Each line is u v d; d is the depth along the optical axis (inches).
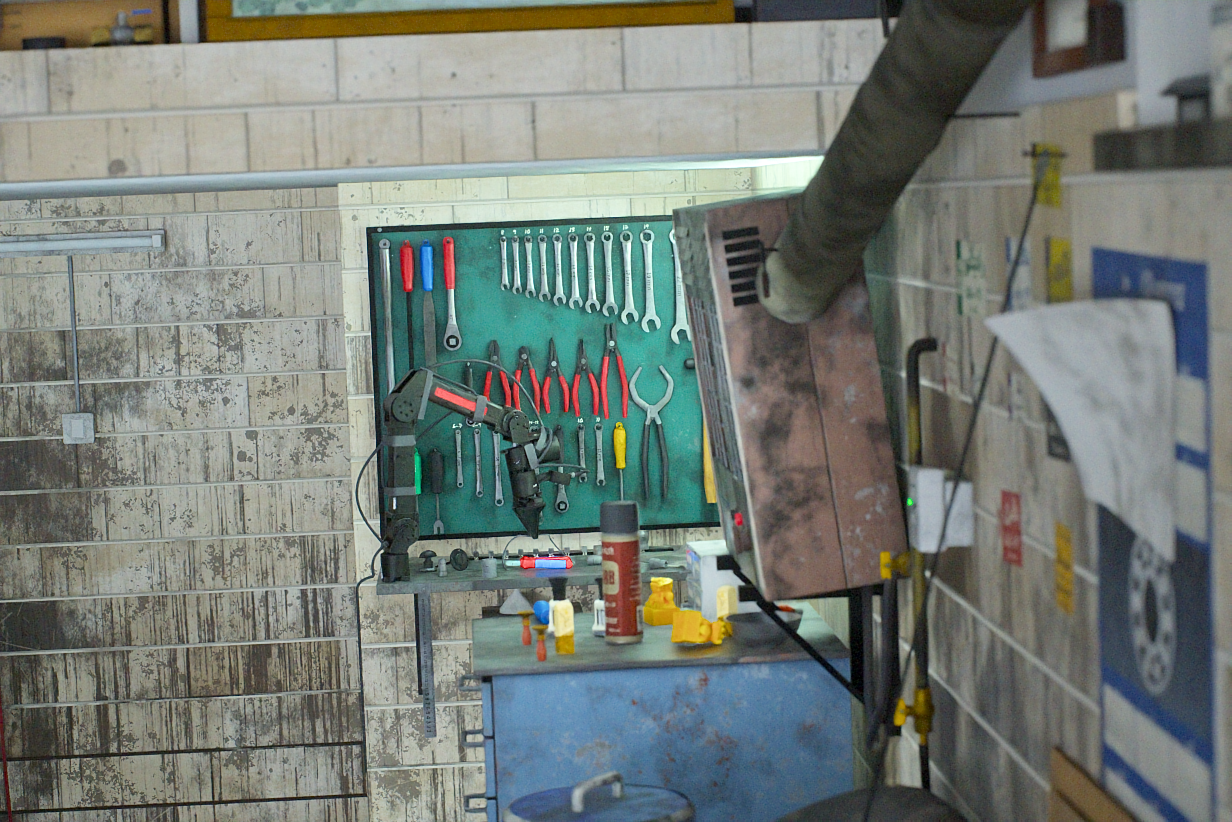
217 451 273.79
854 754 185.69
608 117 146.13
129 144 144.67
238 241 272.28
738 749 168.91
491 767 168.12
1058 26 115.41
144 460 273.41
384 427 234.52
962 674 142.65
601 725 168.26
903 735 163.62
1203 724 94.99
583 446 235.41
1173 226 96.29
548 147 146.06
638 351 235.36
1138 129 96.22
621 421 235.75
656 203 235.20
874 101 122.85
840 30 146.53
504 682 167.67
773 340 156.34
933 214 145.33
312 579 275.40
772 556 157.32
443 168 163.81
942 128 123.92
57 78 144.16
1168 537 98.46
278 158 145.21
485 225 233.46
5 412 272.17
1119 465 105.13
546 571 223.86
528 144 145.98
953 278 140.24
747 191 235.61
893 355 161.14
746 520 162.14
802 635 174.80
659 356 235.51
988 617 134.68
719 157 163.74
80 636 274.40
